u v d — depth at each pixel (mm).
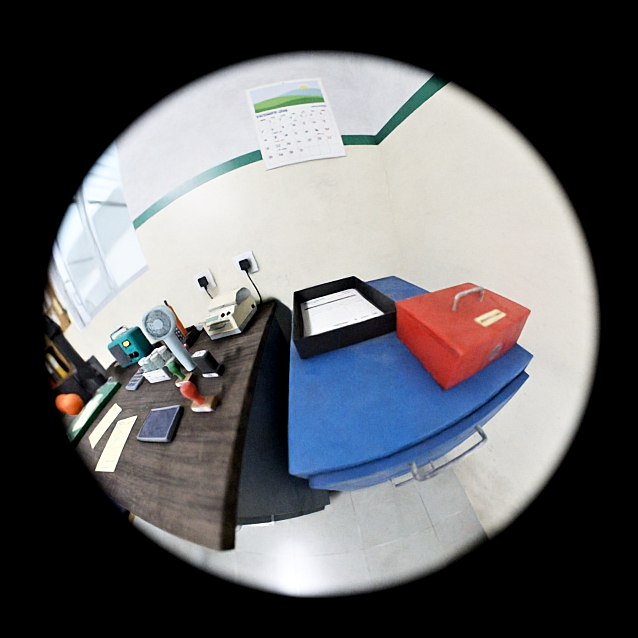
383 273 660
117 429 162
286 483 254
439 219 332
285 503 207
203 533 57
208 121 231
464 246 291
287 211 487
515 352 178
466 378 186
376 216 533
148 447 142
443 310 220
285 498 218
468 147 138
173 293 546
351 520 374
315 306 533
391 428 170
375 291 433
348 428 186
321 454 162
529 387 169
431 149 220
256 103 230
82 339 475
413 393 203
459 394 173
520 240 147
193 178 346
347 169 429
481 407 164
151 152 220
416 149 259
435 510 307
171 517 61
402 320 279
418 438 147
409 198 404
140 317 553
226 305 446
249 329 452
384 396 214
